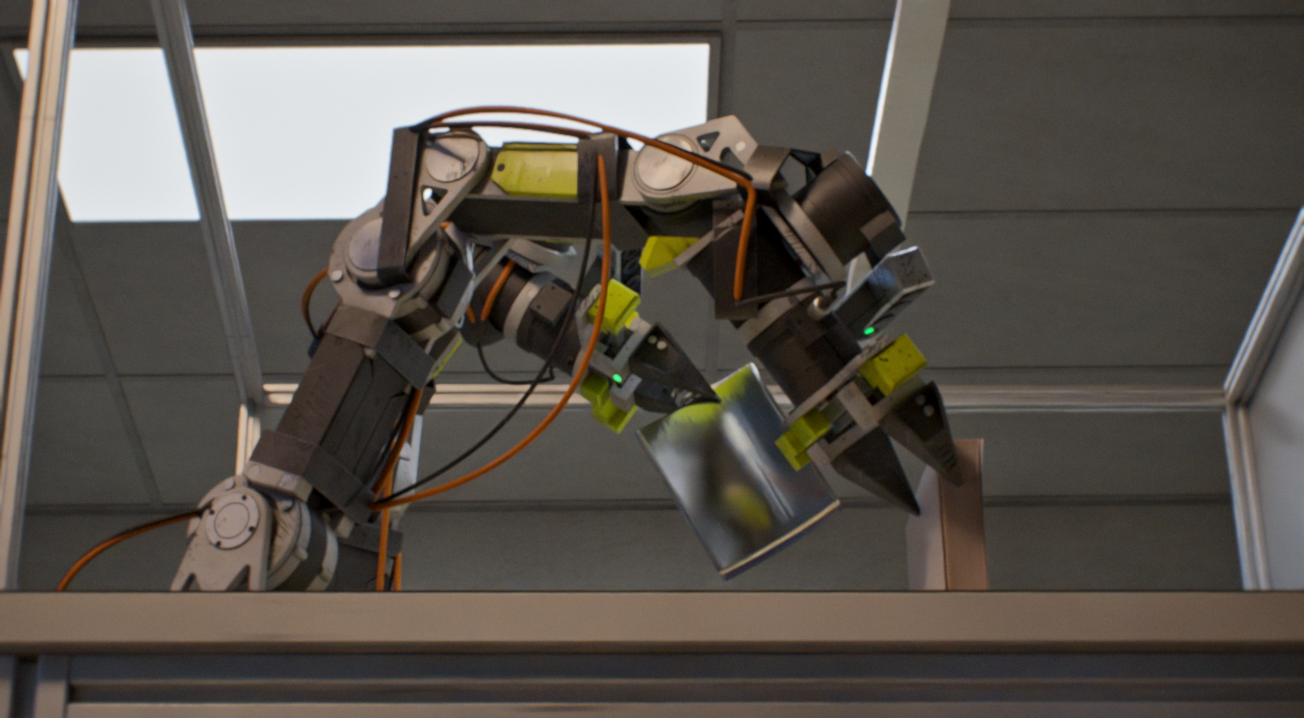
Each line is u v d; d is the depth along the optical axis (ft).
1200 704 4.501
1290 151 16.227
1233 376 8.270
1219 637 4.522
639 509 20.413
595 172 5.647
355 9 14.903
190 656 4.509
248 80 15.399
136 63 15.244
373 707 4.473
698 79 15.429
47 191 4.887
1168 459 19.797
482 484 20.059
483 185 5.774
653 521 20.381
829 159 5.556
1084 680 4.520
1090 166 16.353
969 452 5.435
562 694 4.523
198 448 19.509
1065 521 20.371
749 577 20.165
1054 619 4.532
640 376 6.281
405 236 5.732
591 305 6.147
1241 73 15.512
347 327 5.727
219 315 17.836
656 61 15.271
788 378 5.463
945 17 6.686
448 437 19.392
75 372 18.500
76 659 4.503
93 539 20.325
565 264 6.388
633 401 6.448
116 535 5.599
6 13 14.908
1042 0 14.885
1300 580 7.743
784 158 5.462
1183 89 15.648
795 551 20.263
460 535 20.332
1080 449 19.644
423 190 5.805
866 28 15.076
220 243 7.463
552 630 4.507
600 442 19.481
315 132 15.868
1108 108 15.811
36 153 4.941
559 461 19.740
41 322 4.815
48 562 20.238
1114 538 20.305
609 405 6.545
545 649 4.517
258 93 15.513
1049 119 15.906
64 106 5.032
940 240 17.086
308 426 5.652
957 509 5.374
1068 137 16.074
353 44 15.087
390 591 4.540
